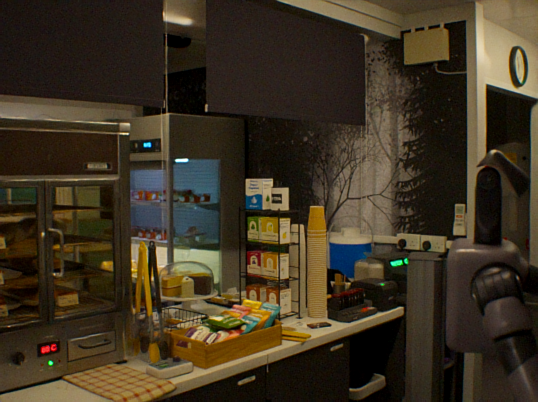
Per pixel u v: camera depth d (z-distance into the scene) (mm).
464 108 3206
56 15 1930
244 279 4350
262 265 2760
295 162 4039
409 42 3341
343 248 3415
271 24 2689
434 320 1541
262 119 4232
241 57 2555
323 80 2976
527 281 1727
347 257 3409
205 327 2246
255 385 2186
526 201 4961
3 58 1805
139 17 2168
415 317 1554
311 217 2741
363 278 3162
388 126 3538
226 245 4212
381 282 2922
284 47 2756
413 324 1557
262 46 2648
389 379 3014
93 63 2037
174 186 4717
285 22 2759
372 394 2851
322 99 2973
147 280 2102
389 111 3530
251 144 4314
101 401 1738
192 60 4721
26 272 1989
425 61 3279
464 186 3223
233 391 2104
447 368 3320
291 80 2797
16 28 1831
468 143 3189
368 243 3438
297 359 2360
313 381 2439
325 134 3859
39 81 1895
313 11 2860
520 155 4899
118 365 2038
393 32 3399
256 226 2771
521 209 4992
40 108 7771
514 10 3284
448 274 1460
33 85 1880
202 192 4492
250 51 2594
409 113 3439
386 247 3576
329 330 2530
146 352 2231
